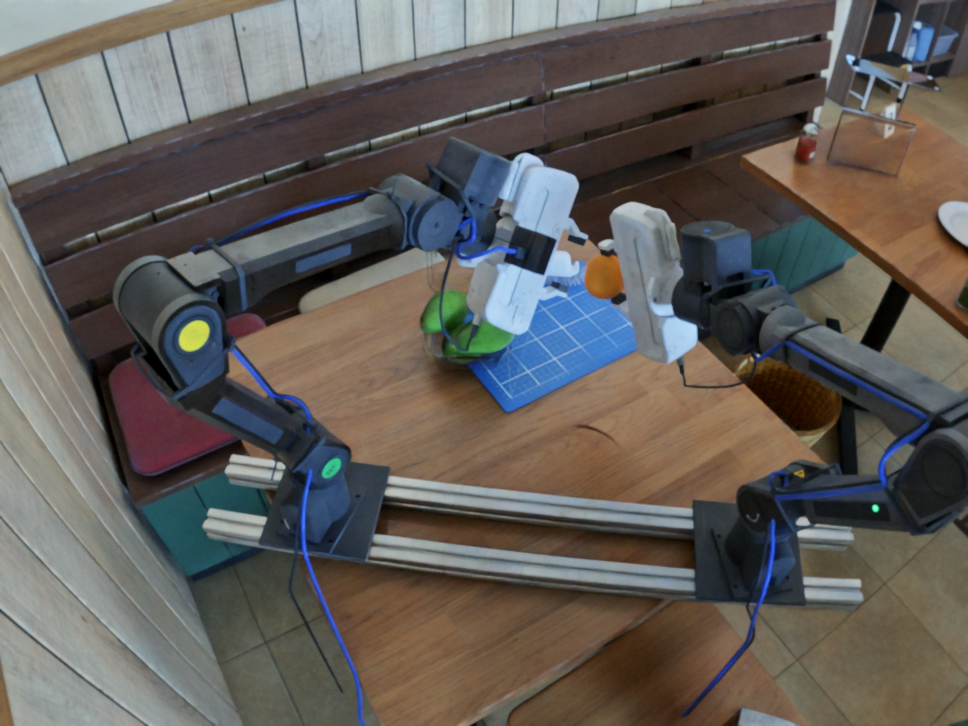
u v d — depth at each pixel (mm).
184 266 558
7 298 950
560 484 959
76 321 1356
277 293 1658
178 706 938
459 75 1519
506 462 983
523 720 1005
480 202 764
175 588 1410
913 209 1429
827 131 1645
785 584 810
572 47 1624
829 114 3259
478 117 1671
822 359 606
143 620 993
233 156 1359
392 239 689
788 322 658
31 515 691
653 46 1741
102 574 882
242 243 598
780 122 2271
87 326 1374
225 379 604
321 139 1438
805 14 1957
